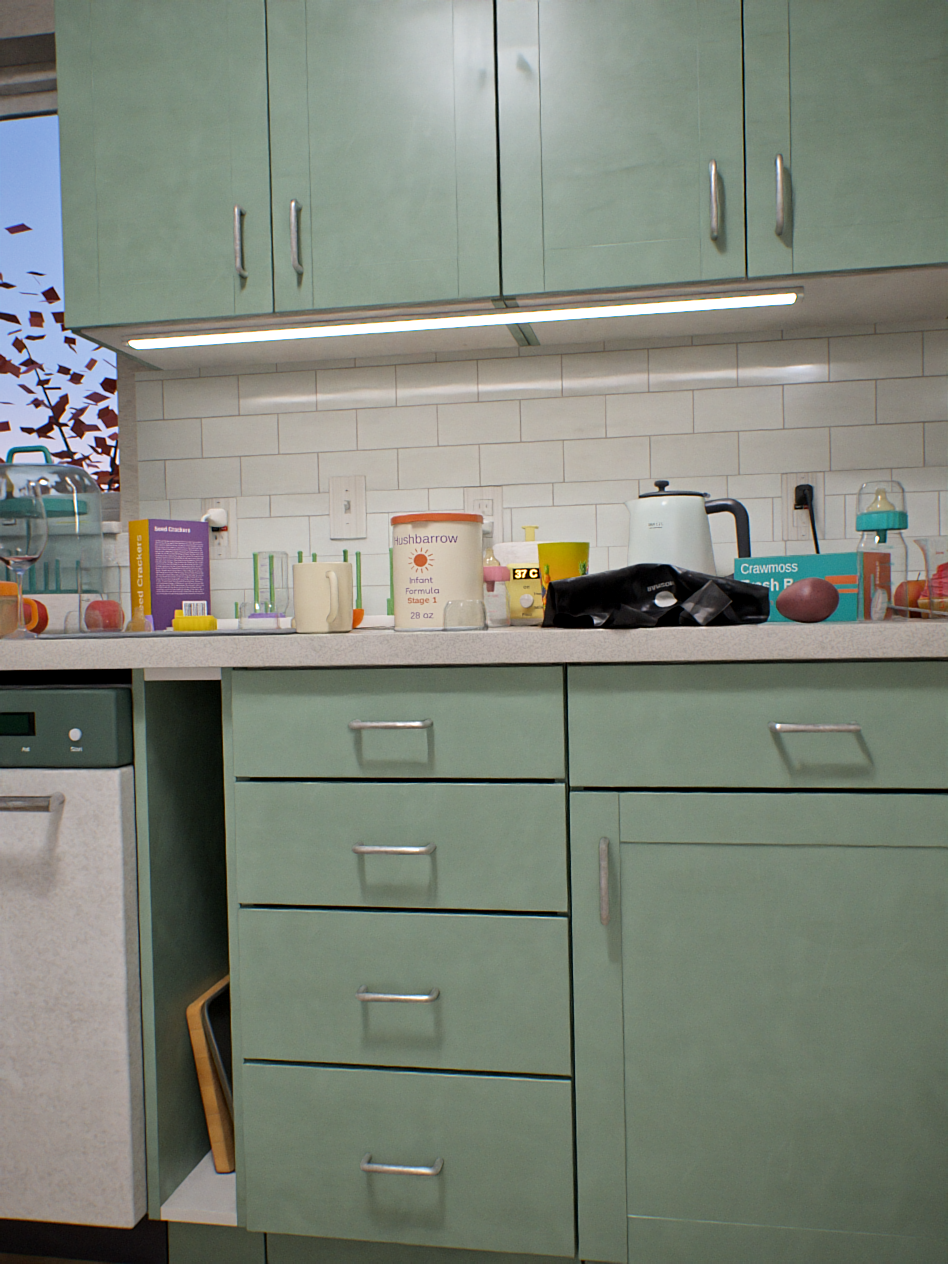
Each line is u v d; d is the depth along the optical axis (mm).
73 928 1544
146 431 2136
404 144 1707
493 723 1449
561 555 1690
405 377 2042
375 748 1479
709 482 1950
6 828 1558
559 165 1665
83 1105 1550
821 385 1911
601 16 1648
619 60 1645
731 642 1369
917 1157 1370
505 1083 1461
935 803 1352
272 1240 1606
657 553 1752
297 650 1470
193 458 2120
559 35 1660
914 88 1573
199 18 1760
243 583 2110
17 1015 1564
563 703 1433
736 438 1939
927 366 1879
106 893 1534
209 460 2115
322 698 1490
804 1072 1392
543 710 1437
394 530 1572
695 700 1402
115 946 1534
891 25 1576
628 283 1650
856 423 1903
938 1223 1368
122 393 2147
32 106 2316
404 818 1475
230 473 2108
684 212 1635
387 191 1714
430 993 1456
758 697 1388
